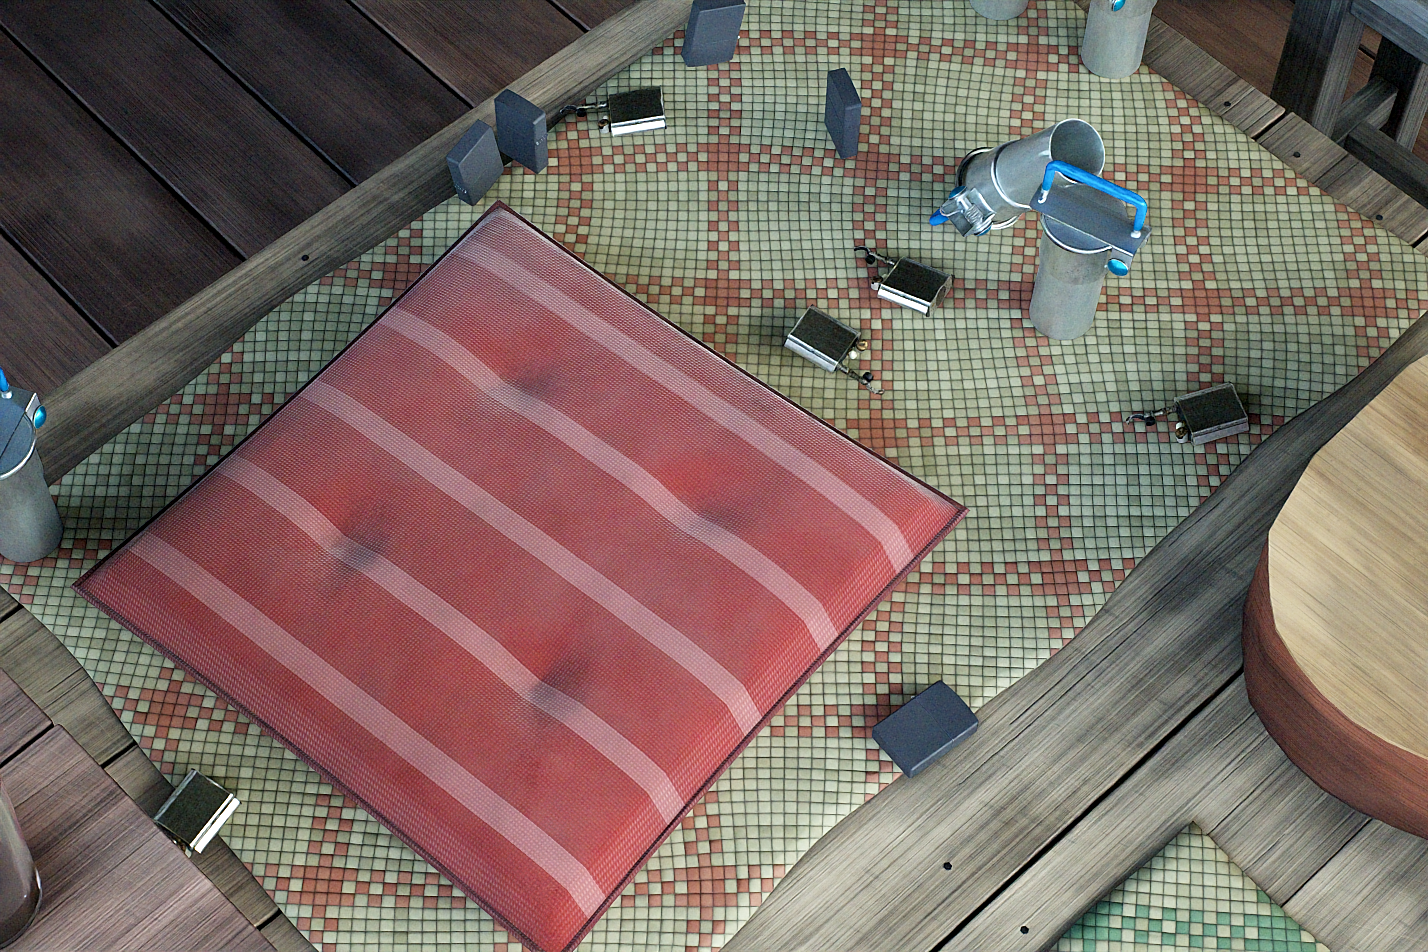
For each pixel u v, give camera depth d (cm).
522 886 147.1
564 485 160.2
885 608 163.5
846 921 151.9
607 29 191.1
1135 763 157.9
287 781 156.5
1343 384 173.0
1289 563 154.8
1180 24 248.5
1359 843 154.8
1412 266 178.6
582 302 168.8
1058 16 191.5
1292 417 171.5
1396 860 154.2
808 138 185.0
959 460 169.7
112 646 161.6
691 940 150.8
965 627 162.6
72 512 167.1
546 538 158.1
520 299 168.6
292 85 243.9
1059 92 187.4
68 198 236.3
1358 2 199.6
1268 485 169.0
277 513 159.4
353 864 153.5
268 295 177.4
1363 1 199.1
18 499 158.9
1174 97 187.1
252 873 153.1
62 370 225.5
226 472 161.9
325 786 156.4
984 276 178.2
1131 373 173.6
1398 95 227.4
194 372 173.8
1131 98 187.0
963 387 173.0
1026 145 170.9
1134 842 154.8
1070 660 161.7
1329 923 151.9
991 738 158.7
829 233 180.2
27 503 160.2
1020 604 163.5
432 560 157.3
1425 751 147.9
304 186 237.0
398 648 154.0
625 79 187.9
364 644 154.2
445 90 243.6
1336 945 151.1
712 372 165.9
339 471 161.0
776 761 157.3
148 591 157.6
